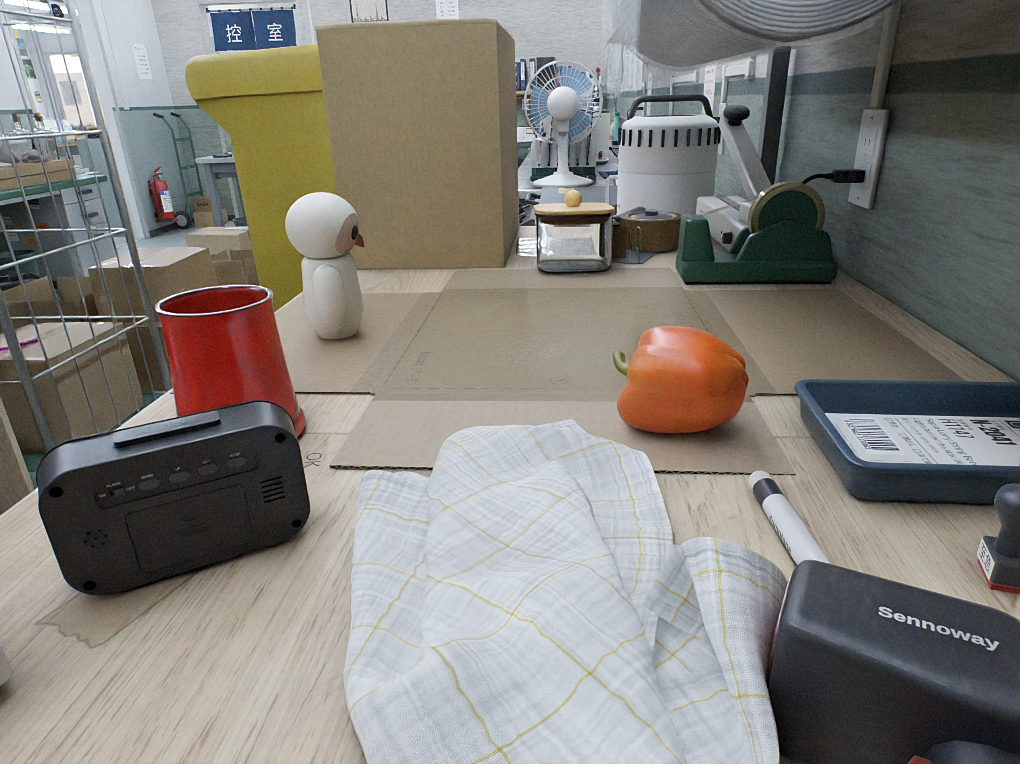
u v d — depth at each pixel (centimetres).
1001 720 19.9
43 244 451.0
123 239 634.4
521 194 225.1
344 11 632.4
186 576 36.4
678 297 82.4
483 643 28.1
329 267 66.9
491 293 86.5
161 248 272.5
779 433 49.7
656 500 40.8
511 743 24.5
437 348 67.9
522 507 38.5
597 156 317.8
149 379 229.0
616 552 36.3
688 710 27.3
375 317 78.3
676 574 30.2
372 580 33.6
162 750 26.5
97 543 33.4
